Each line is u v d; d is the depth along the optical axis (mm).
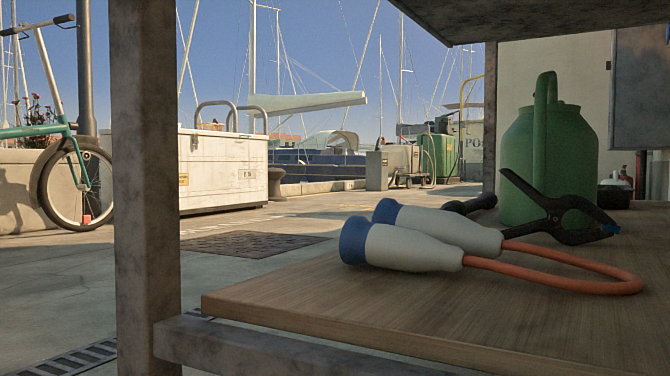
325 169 13126
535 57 3578
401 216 570
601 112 3389
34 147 2553
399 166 6411
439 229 546
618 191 1190
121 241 404
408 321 349
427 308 380
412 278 479
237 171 3361
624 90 2127
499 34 1110
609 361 278
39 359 846
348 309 377
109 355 861
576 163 806
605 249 641
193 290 1305
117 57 395
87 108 2789
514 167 849
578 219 815
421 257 475
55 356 852
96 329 999
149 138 392
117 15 392
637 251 627
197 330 381
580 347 300
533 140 779
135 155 390
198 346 374
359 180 6403
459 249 471
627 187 1343
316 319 362
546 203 672
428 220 555
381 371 306
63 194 2536
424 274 496
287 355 334
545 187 783
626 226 875
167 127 408
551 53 3524
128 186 396
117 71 396
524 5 906
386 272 505
